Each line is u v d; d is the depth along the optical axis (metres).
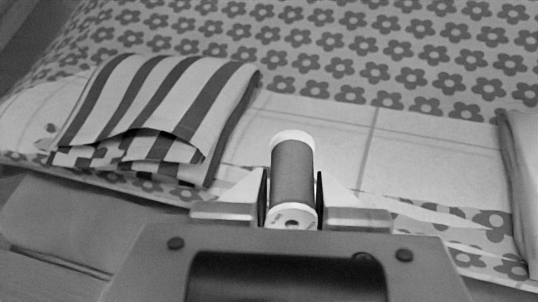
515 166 0.644
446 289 0.135
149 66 0.828
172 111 0.697
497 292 0.704
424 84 0.858
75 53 1.036
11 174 1.063
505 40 0.886
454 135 0.775
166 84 0.759
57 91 0.904
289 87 0.897
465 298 0.131
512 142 0.684
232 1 1.057
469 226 0.632
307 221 0.204
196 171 0.695
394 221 0.652
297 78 0.905
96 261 0.843
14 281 0.598
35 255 0.947
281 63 0.935
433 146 0.737
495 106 0.812
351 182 0.688
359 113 0.835
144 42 1.023
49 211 0.883
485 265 0.616
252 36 0.991
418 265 0.145
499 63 0.860
